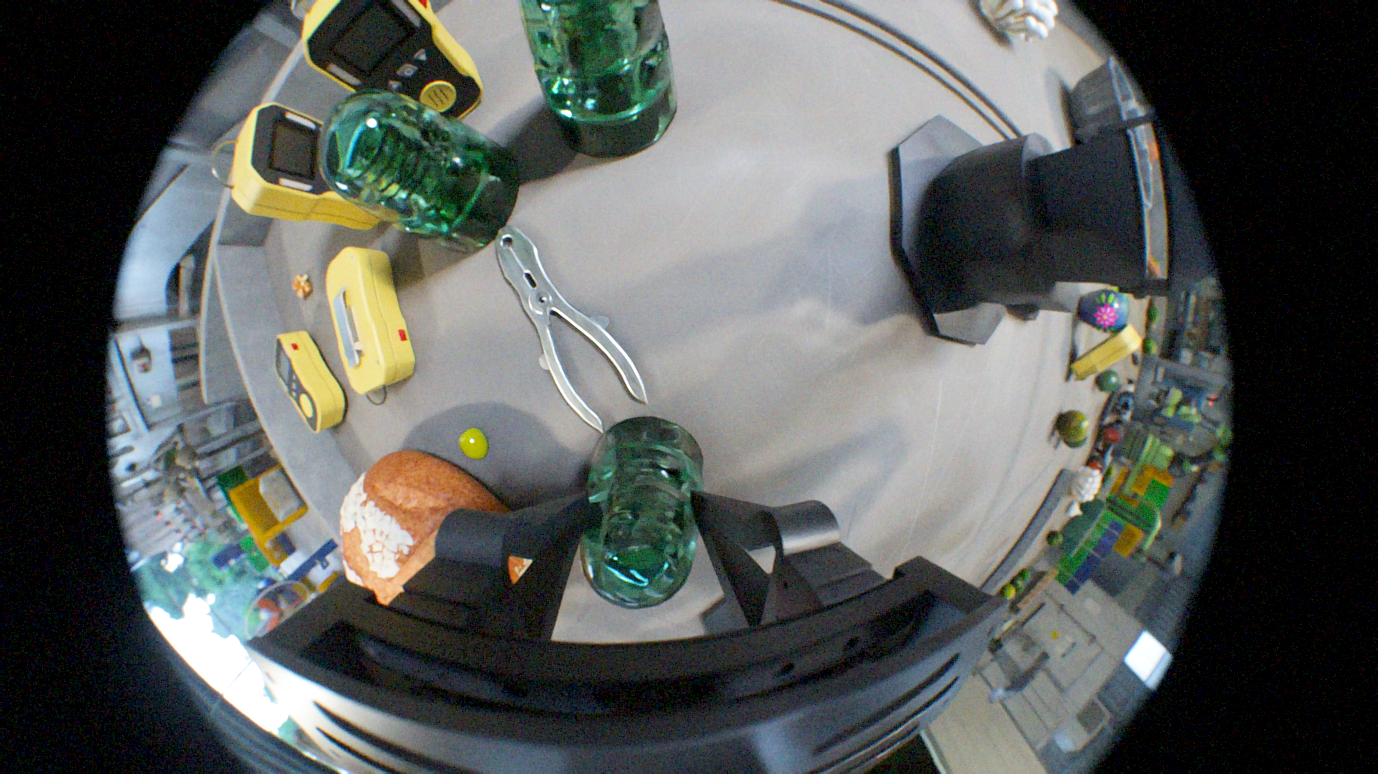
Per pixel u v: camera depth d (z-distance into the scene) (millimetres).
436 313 155
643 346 168
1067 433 172
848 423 186
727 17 86
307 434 159
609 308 160
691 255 150
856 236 142
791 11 78
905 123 107
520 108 111
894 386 177
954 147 100
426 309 154
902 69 86
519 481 201
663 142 126
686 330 165
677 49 99
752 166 130
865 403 181
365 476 140
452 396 176
